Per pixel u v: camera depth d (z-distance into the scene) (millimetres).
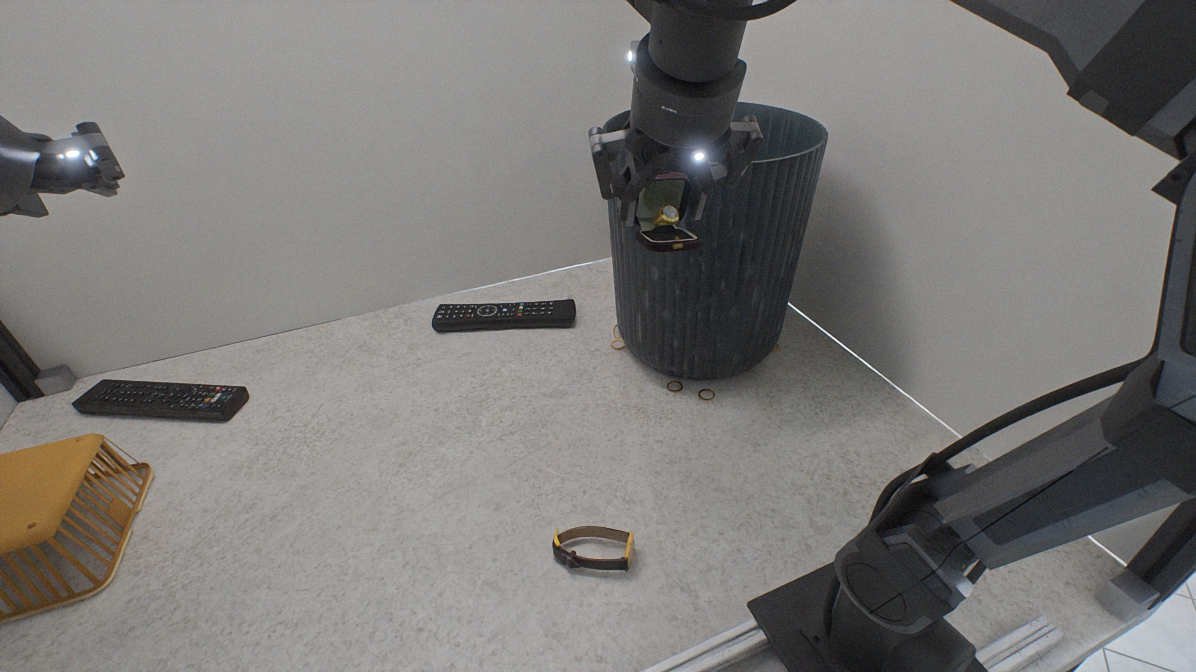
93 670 476
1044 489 266
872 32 636
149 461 668
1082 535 268
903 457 641
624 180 478
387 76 757
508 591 523
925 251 644
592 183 959
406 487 625
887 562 339
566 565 543
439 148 832
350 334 873
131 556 564
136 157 697
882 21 621
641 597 514
